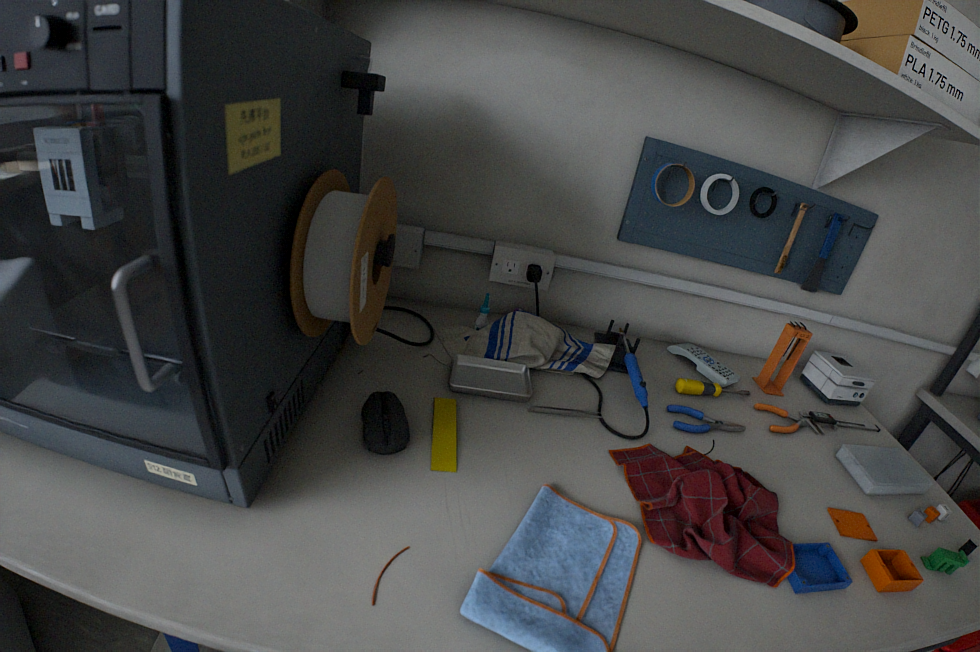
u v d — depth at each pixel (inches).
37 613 26.88
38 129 10.20
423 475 19.18
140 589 11.48
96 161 11.55
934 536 18.90
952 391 39.64
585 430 24.06
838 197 29.50
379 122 28.26
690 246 31.66
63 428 13.52
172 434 14.46
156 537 13.33
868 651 12.88
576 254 32.95
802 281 32.72
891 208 29.53
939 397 37.56
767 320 35.41
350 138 20.60
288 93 12.96
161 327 16.05
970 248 30.62
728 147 28.31
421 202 31.16
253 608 12.22
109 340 14.50
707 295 33.69
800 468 23.57
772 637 13.70
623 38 25.08
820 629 13.95
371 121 28.22
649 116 27.60
